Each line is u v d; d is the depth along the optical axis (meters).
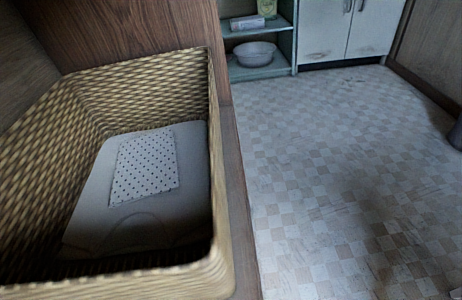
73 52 0.383
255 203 0.900
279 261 0.730
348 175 0.945
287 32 1.516
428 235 0.723
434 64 1.202
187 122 0.448
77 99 0.409
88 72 0.390
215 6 0.362
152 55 0.390
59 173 0.337
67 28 0.353
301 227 0.806
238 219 0.308
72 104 0.394
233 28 1.379
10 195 0.253
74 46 0.376
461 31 1.005
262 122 1.267
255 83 1.602
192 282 0.151
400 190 0.862
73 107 0.395
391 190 0.867
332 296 0.637
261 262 0.734
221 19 1.679
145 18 0.361
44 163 0.312
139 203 0.330
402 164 0.952
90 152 0.422
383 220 0.784
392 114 1.204
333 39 1.440
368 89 1.407
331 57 1.534
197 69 0.418
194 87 0.442
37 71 0.352
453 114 1.135
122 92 0.427
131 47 0.393
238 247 0.280
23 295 0.135
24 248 0.256
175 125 0.449
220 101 0.503
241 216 0.311
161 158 0.367
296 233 0.792
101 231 0.301
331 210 0.839
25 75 0.328
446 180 0.866
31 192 0.282
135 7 0.347
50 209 0.307
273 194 0.921
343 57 1.541
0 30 0.291
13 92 0.305
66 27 0.352
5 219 0.241
